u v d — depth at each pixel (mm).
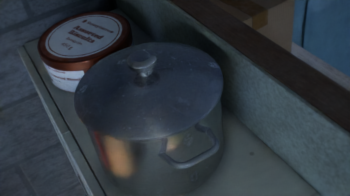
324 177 535
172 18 759
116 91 534
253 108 628
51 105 784
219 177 605
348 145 463
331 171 515
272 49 592
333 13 1528
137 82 537
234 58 613
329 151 500
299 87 524
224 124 685
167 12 768
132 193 586
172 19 761
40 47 800
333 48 1655
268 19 1002
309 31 1515
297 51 1168
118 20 840
